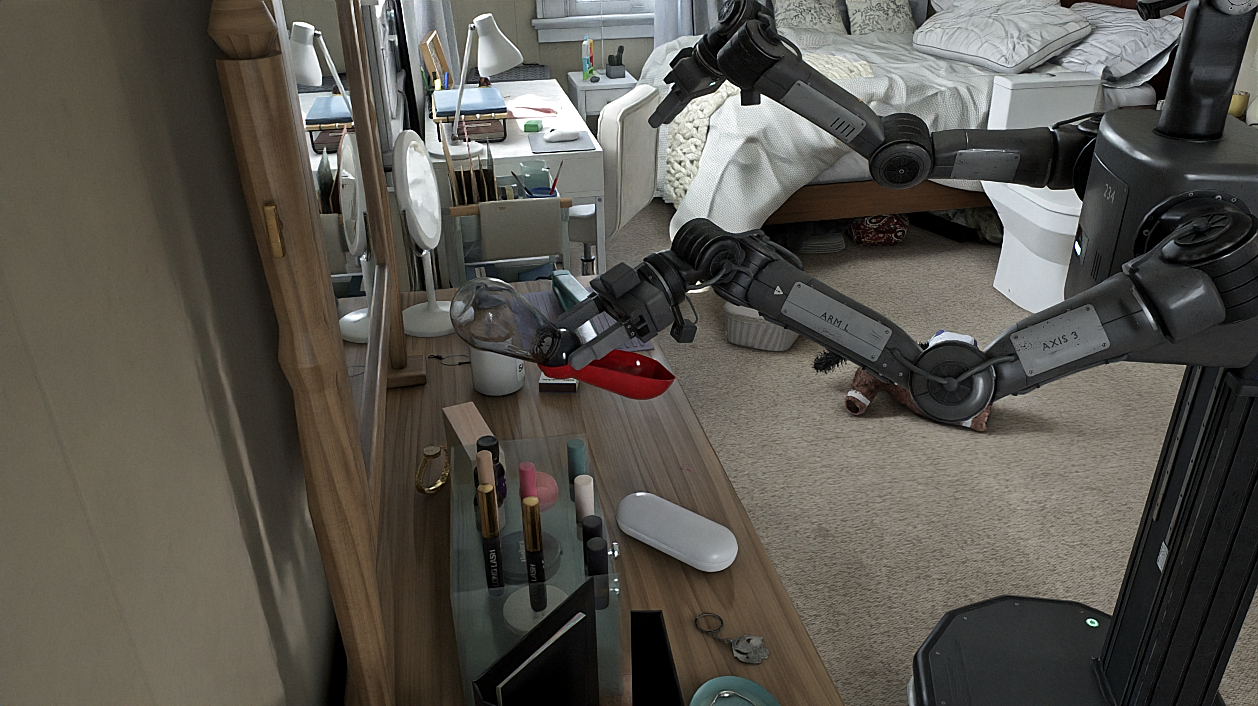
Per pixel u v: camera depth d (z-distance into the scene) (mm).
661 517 1079
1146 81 4114
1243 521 1304
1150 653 1438
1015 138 1385
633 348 1542
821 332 1135
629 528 1091
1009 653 1686
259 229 589
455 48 3769
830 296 1132
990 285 3796
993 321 3499
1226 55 1095
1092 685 1618
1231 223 969
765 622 983
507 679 717
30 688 361
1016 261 3608
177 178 628
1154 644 1426
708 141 3701
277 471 837
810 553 2337
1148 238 1074
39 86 428
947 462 2682
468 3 4798
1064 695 1599
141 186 553
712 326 3500
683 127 3885
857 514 2474
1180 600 1387
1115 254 1160
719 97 3683
